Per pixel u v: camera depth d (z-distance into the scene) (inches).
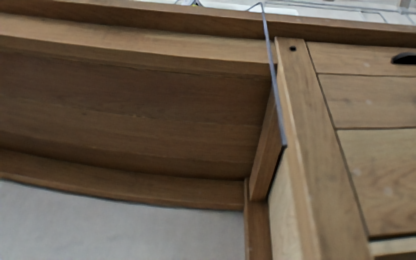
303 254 14.25
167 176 39.03
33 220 32.09
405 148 18.75
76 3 27.63
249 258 29.72
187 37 28.51
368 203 15.13
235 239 34.53
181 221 35.85
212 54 26.71
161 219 35.68
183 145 36.27
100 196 36.97
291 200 26.88
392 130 20.18
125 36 27.38
